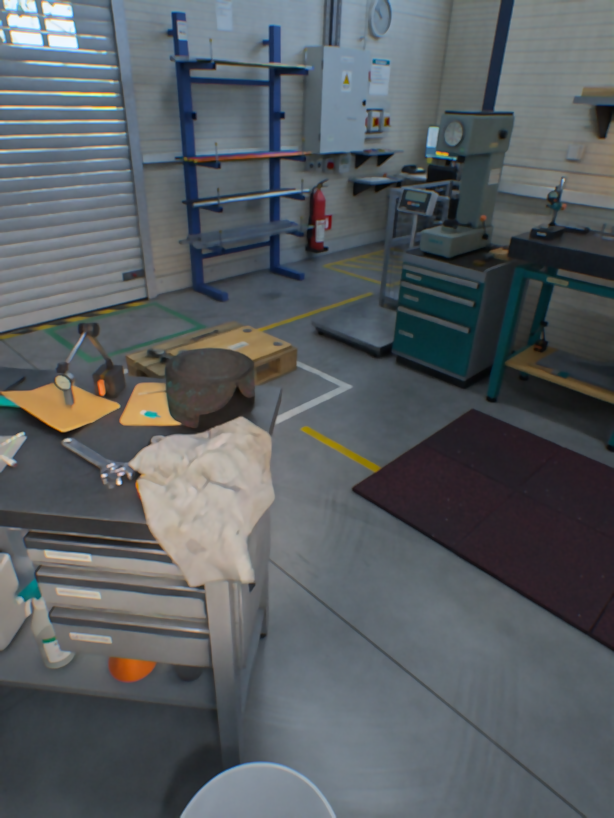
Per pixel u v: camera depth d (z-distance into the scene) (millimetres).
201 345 3176
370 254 5705
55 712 1465
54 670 1335
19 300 3625
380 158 5643
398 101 5552
